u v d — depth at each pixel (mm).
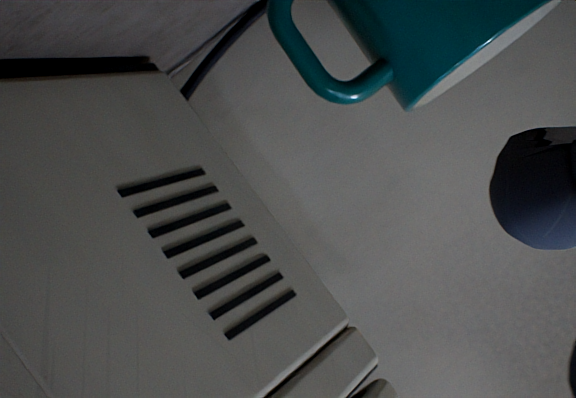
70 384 378
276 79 678
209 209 549
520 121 651
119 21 538
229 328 492
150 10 553
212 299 496
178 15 589
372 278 680
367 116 669
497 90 651
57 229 430
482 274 666
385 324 682
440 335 676
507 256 662
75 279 419
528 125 650
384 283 679
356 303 684
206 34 655
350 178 676
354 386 563
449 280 671
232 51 681
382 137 669
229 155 690
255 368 489
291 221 687
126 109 545
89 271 430
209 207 552
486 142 656
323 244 684
